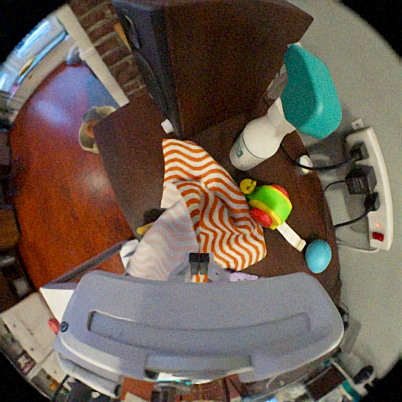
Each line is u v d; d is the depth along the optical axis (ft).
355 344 0.641
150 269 0.679
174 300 0.267
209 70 0.319
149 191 0.786
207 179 0.775
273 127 0.381
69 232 3.170
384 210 0.386
